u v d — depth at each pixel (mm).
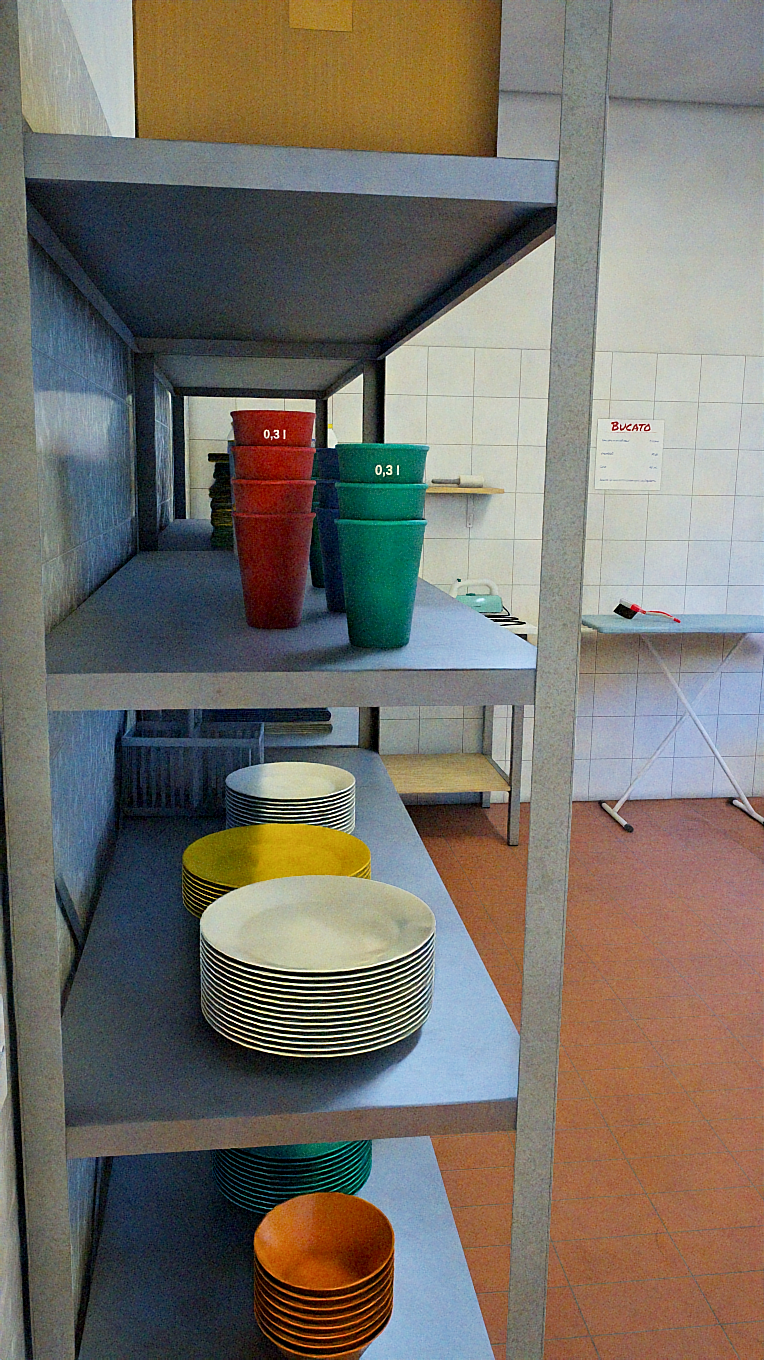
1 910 857
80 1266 1261
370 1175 1468
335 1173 1402
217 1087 956
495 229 1018
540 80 4279
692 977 3293
